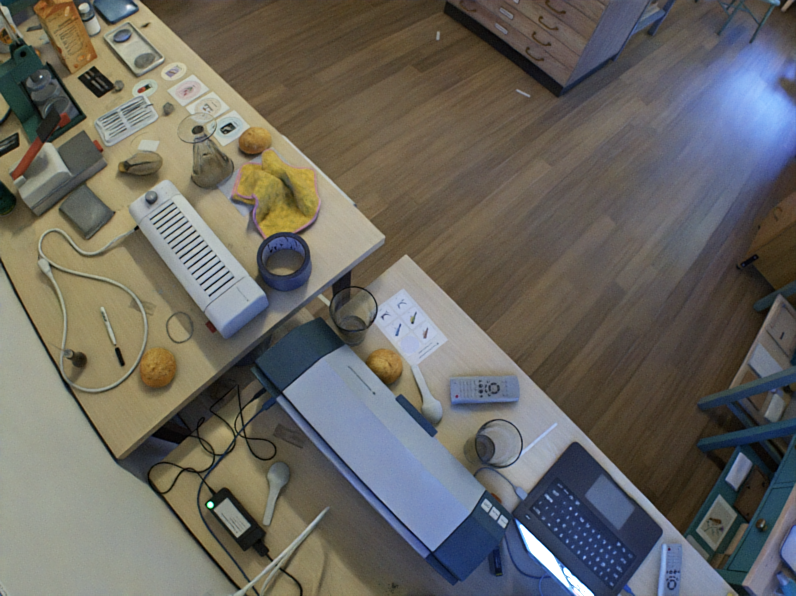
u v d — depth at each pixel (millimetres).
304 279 942
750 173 2545
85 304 873
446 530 780
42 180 872
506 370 1055
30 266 880
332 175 2089
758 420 1738
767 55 3168
